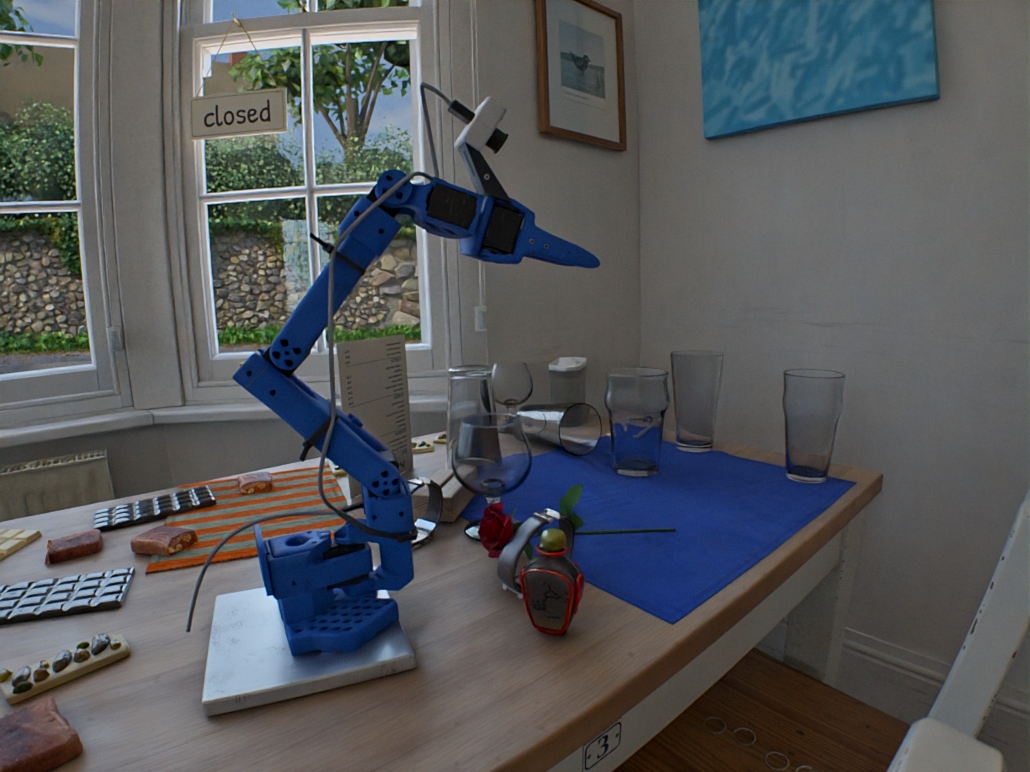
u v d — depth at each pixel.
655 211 1.492
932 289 0.988
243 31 1.091
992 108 0.841
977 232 0.905
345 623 0.385
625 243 1.507
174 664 0.370
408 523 0.409
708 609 0.436
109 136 1.056
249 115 1.103
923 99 0.916
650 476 0.766
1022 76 0.789
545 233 0.397
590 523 0.618
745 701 0.689
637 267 1.553
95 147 1.042
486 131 0.359
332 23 1.106
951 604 1.011
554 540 0.396
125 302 1.118
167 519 0.640
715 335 1.403
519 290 1.283
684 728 0.651
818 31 1.028
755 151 1.238
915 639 1.075
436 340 1.247
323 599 0.401
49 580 0.465
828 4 0.998
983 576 0.958
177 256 1.149
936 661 1.032
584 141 1.330
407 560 0.420
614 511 0.649
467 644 0.405
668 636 0.403
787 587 0.588
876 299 1.079
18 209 0.996
